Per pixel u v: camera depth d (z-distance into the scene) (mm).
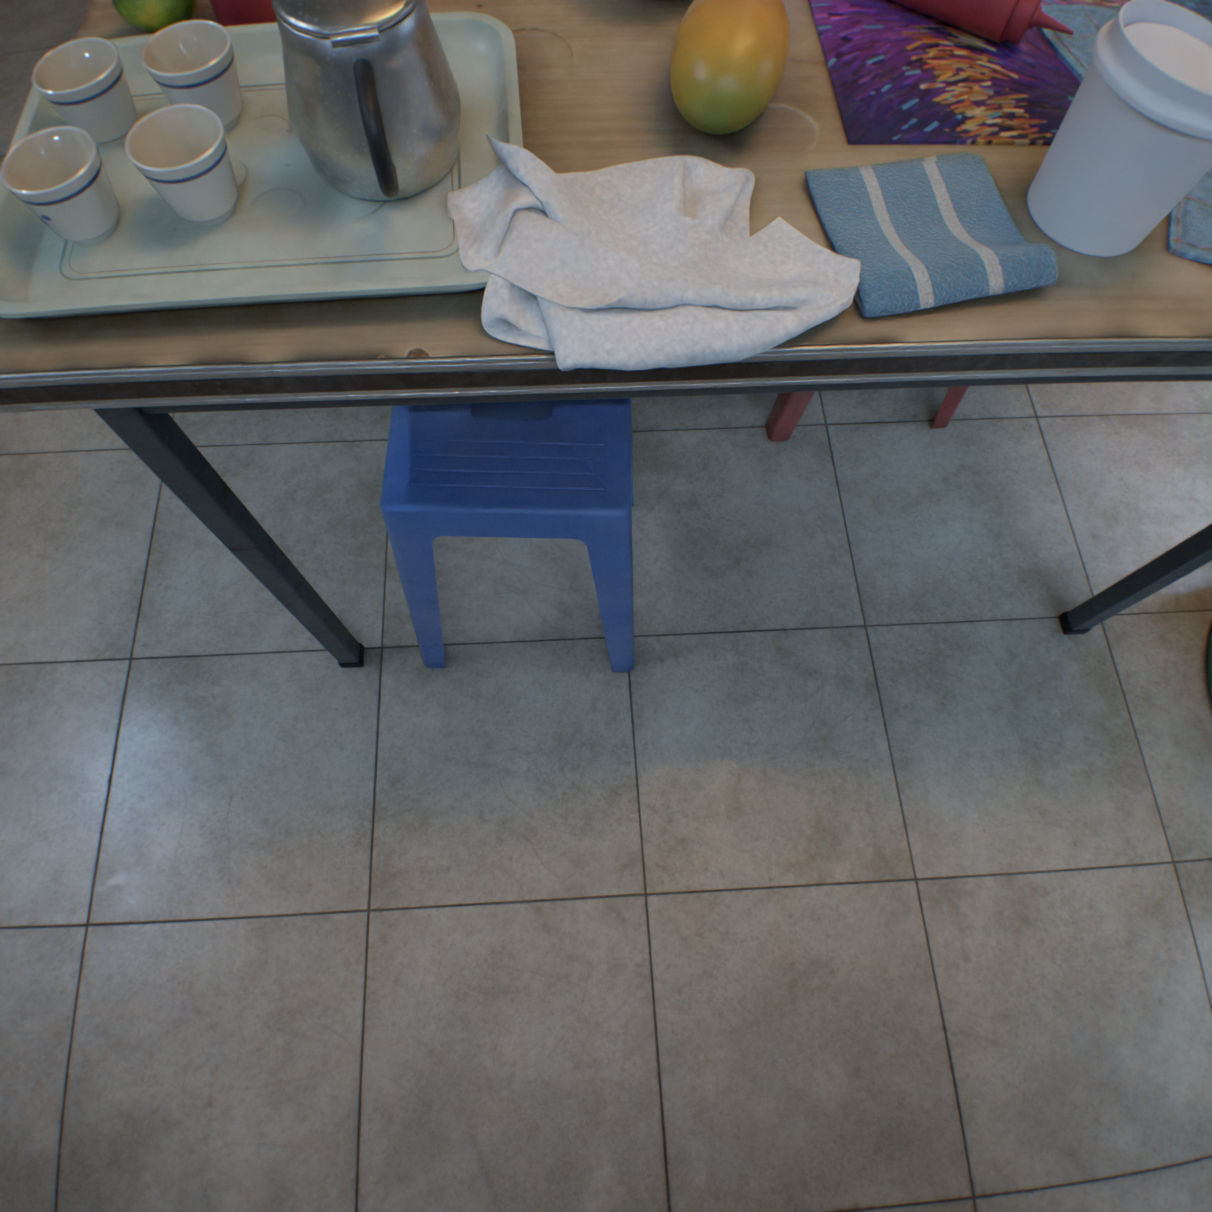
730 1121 981
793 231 531
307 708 1168
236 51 576
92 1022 1008
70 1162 946
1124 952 1062
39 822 1100
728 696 1187
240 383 497
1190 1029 1025
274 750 1144
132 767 1131
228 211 521
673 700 1183
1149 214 492
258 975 1033
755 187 548
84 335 490
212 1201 937
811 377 524
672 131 567
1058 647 1226
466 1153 963
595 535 827
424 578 923
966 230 526
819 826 1117
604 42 604
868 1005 1033
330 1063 997
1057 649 1225
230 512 740
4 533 1267
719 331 474
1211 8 664
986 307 511
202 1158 954
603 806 1123
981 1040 1019
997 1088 998
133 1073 987
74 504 1289
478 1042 1009
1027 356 514
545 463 812
